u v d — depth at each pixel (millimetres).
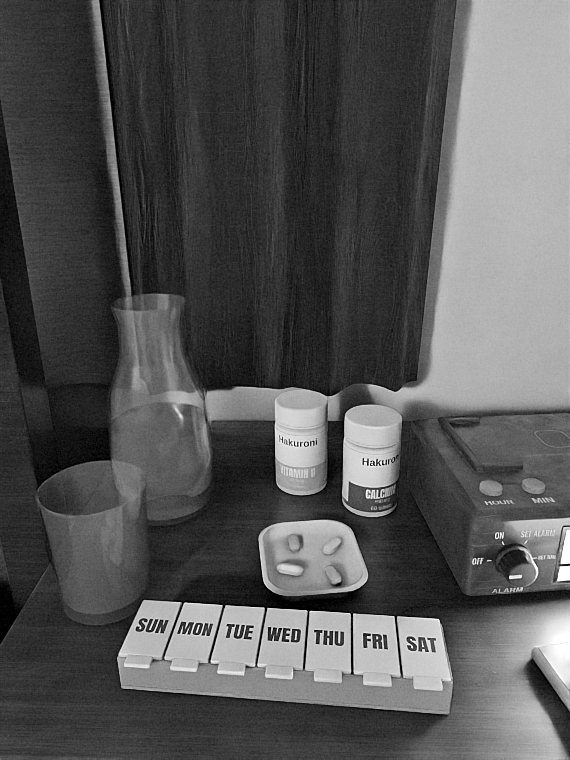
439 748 310
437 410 704
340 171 535
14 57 524
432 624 355
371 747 311
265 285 570
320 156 549
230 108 534
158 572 443
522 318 662
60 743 316
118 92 516
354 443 487
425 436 489
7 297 456
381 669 325
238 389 704
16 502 513
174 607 371
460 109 589
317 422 517
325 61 520
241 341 612
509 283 648
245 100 524
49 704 338
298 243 577
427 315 664
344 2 490
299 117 536
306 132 543
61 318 611
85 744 315
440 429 499
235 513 514
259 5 489
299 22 508
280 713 331
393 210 556
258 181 540
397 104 525
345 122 519
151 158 551
